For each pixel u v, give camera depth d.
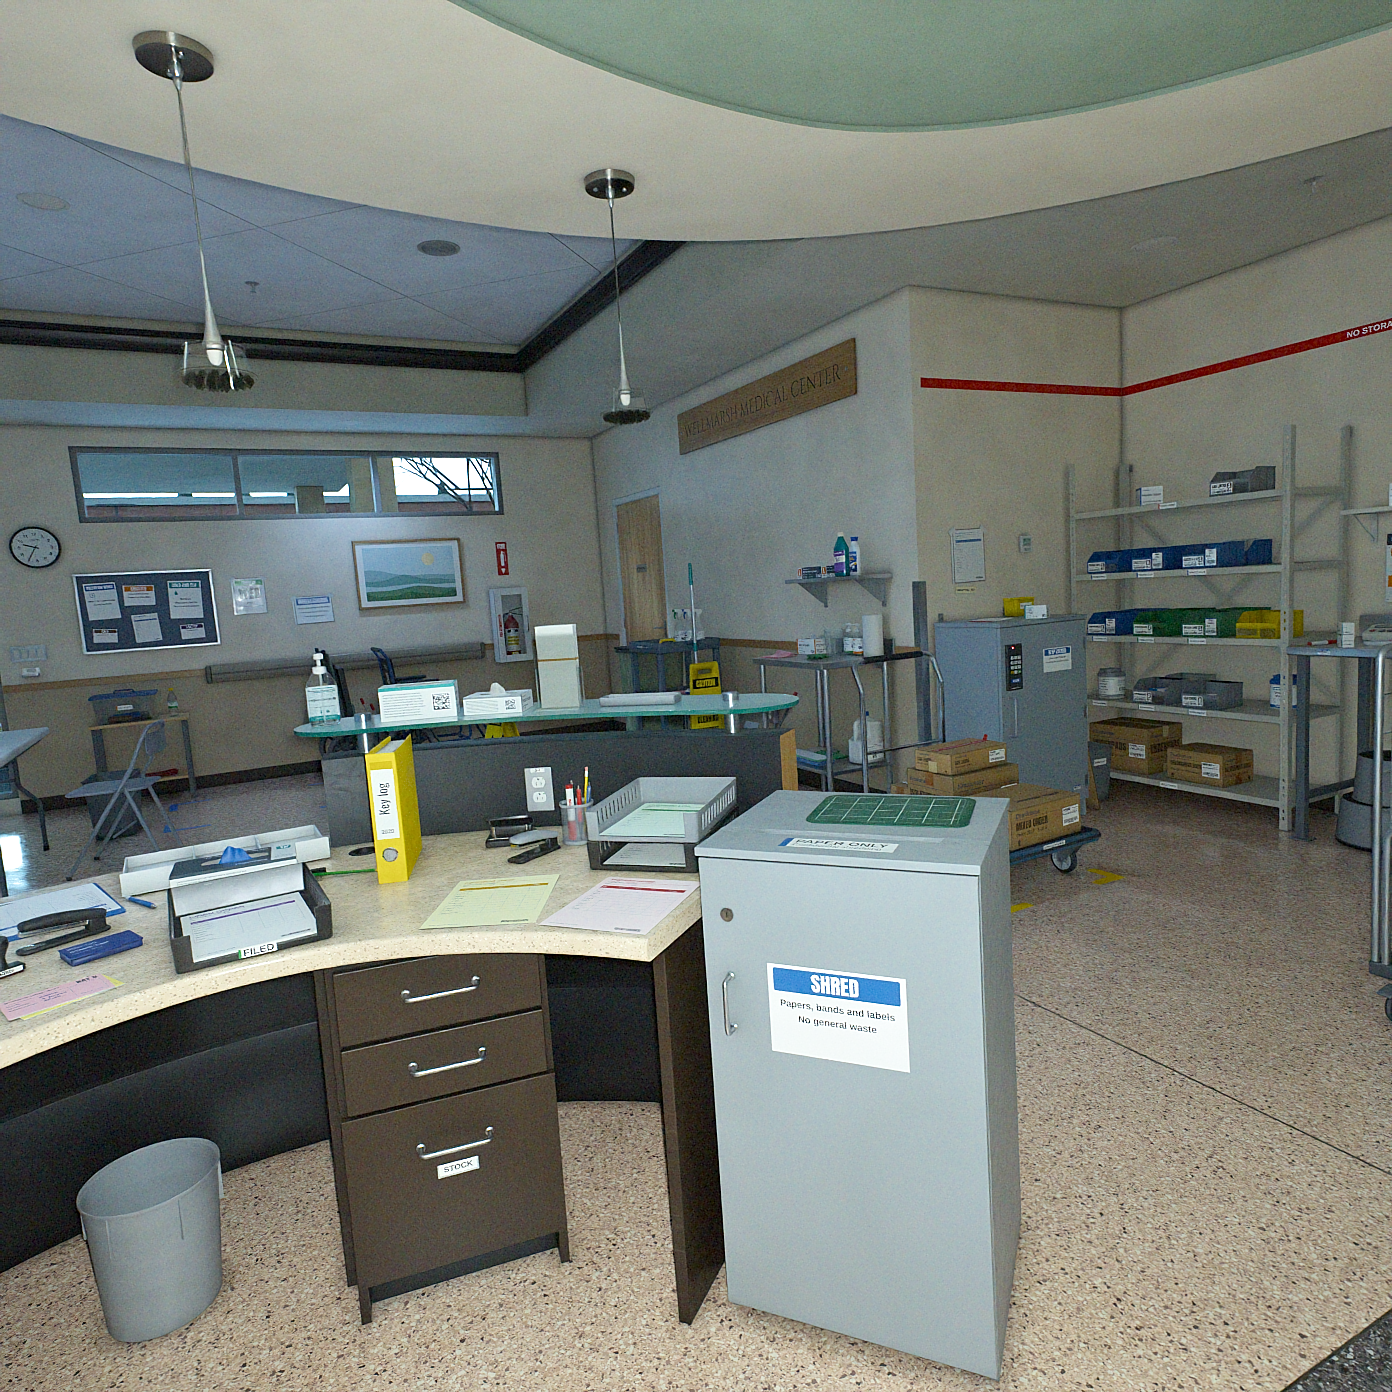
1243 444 4.899
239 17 1.585
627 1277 1.844
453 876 2.016
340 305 6.149
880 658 4.480
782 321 5.200
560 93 1.874
